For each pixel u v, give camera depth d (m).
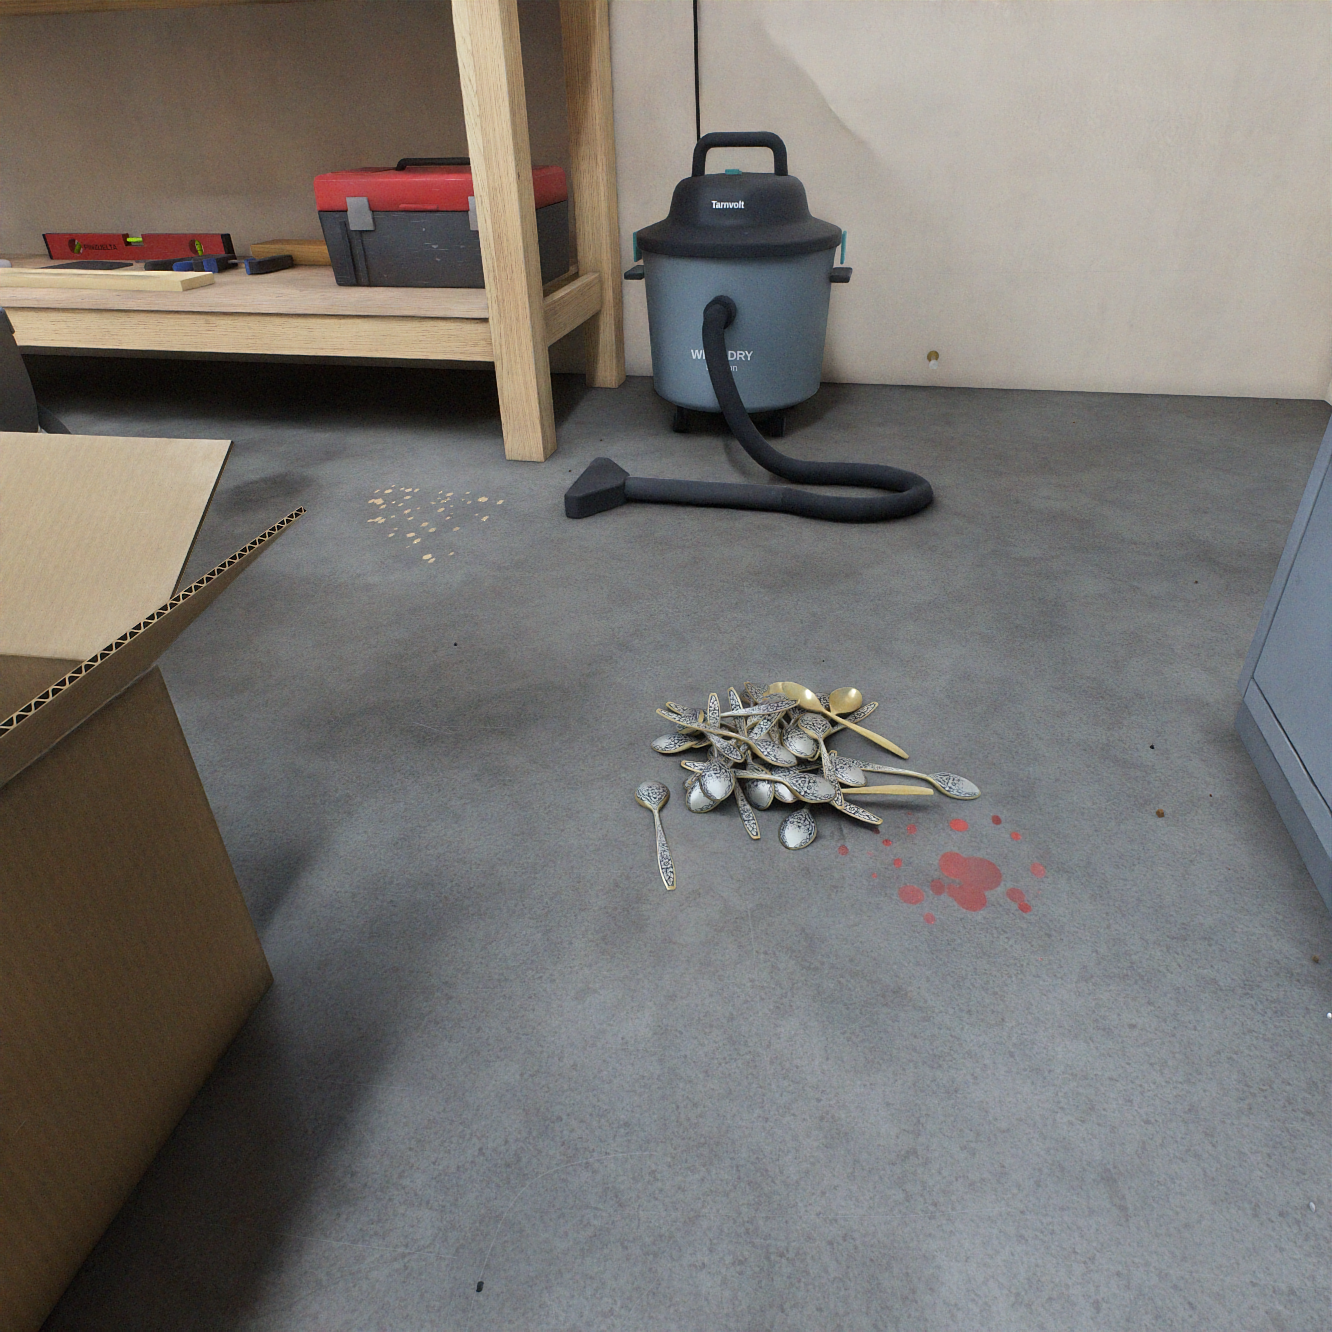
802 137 1.745
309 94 1.894
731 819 0.787
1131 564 1.189
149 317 1.616
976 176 1.717
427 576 1.203
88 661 0.321
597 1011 0.625
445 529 1.334
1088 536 1.266
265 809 0.811
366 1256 0.495
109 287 1.696
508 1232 0.504
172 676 1.005
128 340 1.648
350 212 1.589
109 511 0.562
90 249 2.028
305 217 2.026
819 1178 0.525
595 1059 0.594
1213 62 1.559
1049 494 1.399
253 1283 0.485
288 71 1.880
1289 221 1.650
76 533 0.558
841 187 1.774
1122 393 1.849
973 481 1.452
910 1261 0.487
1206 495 1.383
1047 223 1.731
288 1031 0.616
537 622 1.091
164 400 1.956
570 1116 0.561
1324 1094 0.562
